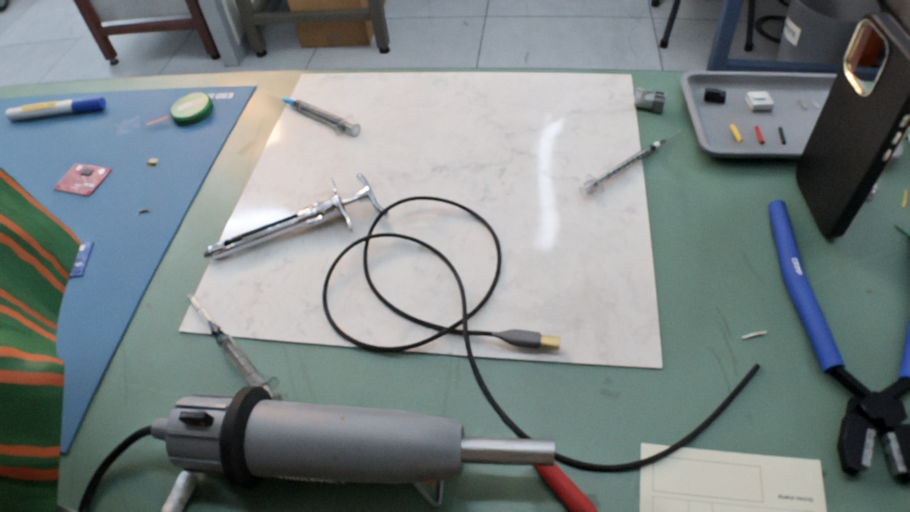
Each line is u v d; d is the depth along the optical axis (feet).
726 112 1.653
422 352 1.260
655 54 6.120
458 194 1.544
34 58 7.609
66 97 2.073
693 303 1.275
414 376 1.228
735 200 1.451
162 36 7.466
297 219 1.479
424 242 1.428
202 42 7.216
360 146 1.704
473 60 6.320
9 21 8.617
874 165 1.130
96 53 7.419
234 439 0.985
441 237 1.456
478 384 1.203
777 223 1.345
